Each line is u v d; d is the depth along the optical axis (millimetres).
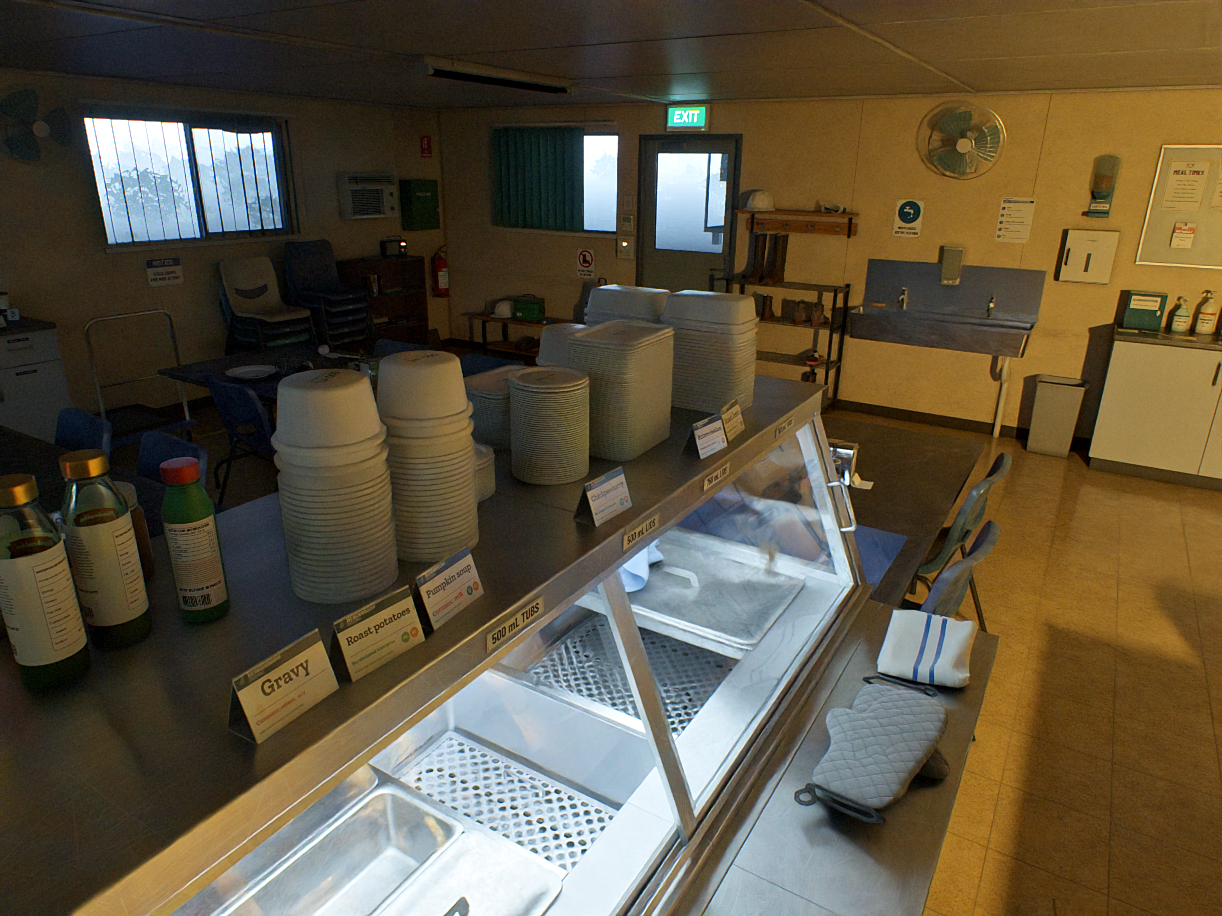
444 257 8144
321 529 836
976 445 3344
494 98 6436
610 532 1045
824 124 5877
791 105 5962
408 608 791
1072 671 3089
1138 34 3054
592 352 1257
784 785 1280
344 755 689
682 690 1765
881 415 6258
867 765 1256
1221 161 4746
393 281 7593
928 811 1233
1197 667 3126
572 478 1207
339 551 847
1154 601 3605
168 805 592
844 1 2540
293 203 6546
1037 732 2749
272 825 654
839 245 6065
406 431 909
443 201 7979
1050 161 5207
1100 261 5114
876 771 1242
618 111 6710
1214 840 2314
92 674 741
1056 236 5307
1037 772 2566
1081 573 3848
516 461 1214
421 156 7621
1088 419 5511
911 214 5734
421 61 3923
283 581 911
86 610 762
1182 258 4976
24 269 5012
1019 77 4486
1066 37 3146
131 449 5301
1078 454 5478
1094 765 2600
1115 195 5075
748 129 6180
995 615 3472
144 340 5728
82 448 3335
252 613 845
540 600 912
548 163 7140
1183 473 4948
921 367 6000
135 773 623
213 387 4039
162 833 568
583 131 6887
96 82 5157
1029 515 4491
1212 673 3090
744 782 1255
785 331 6482
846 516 1825
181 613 826
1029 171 5284
